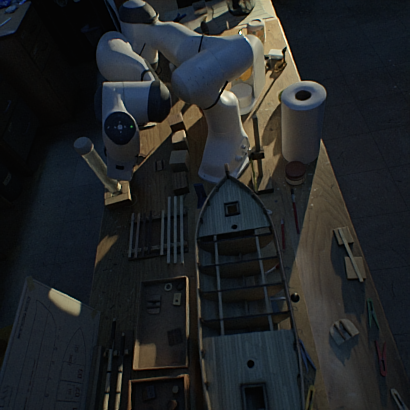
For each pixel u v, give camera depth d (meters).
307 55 2.648
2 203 2.342
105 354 0.832
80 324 0.831
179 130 1.227
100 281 0.989
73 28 3.059
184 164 1.125
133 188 1.169
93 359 0.840
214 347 0.577
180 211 1.035
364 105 2.221
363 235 1.721
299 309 0.805
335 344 0.763
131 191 1.149
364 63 2.451
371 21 2.715
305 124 0.923
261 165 0.999
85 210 2.235
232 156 1.056
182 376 0.762
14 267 2.095
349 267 0.839
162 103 0.765
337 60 2.536
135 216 1.097
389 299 1.525
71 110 2.762
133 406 0.769
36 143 2.772
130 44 0.977
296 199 1.000
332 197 0.978
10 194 2.388
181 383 0.782
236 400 0.525
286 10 3.086
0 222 2.345
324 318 0.799
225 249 0.726
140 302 0.902
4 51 2.287
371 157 1.978
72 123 2.820
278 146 1.133
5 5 2.464
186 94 0.853
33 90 2.557
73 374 0.769
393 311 1.494
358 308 0.795
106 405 0.767
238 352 0.564
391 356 0.727
